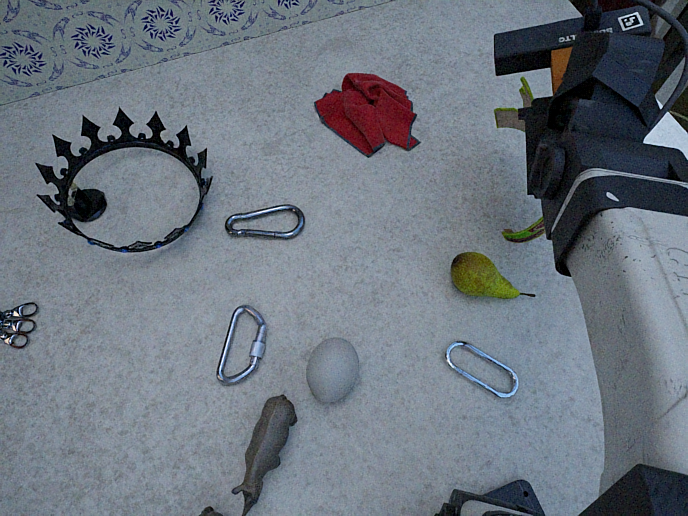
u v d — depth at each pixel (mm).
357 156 743
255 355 588
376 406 574
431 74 818
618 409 189
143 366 602
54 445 563
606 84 305
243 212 702
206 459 552
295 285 648
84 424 573
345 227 686
